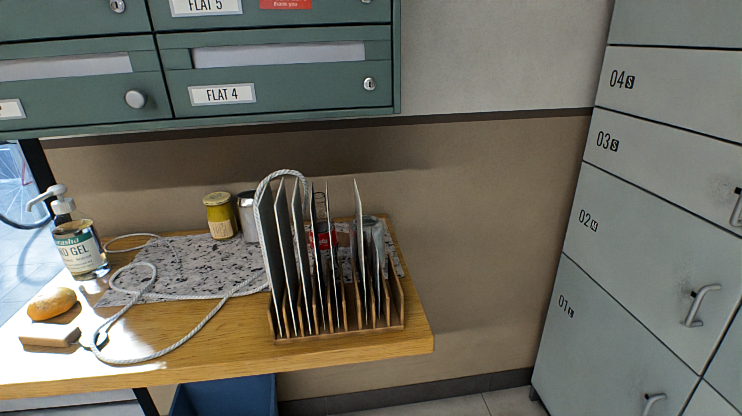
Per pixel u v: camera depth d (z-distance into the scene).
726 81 0.541
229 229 0.825
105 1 0.461
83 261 0.683
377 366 1.197
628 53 0.725
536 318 1.204
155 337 0.567
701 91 0.583
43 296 0.608
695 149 0.603
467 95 0.853
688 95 0.606
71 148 0.782
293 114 0.553
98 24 0.470
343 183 0.906
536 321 1.210
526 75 0.851
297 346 0.545
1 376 0.497
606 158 0.815
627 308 0.785
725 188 0.558
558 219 1.042
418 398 1.290
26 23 0.457
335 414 1.267
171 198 0.862
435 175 0.930
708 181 0.585
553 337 1.086
